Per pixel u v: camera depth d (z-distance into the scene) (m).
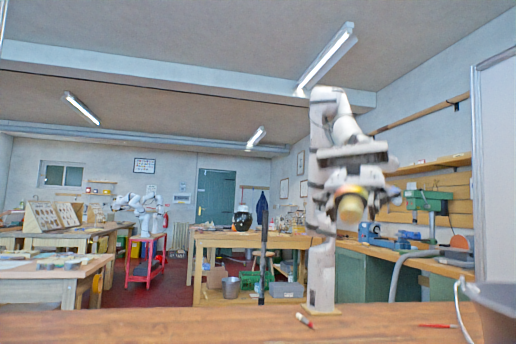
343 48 2.269
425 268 1.713
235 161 7.380
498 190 1.239
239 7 1.957
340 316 1.000
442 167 2.199
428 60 2.493
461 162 1.969
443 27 2.061
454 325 0.970
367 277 2.298
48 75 2.887
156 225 4.820
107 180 6.597
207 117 4.405
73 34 2.364
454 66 2.230
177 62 2.752
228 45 2.424
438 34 2.143
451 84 2.246
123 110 4.253
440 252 1.811
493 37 1.942
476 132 1.321
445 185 2.214
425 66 2.522
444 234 2.219
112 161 6.759
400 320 0.991
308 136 5.114
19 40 2.489
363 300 2.296
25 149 6.399
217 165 7.273
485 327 0.433
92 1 1.963
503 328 0.385
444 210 2.076
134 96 3.677
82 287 1.602
